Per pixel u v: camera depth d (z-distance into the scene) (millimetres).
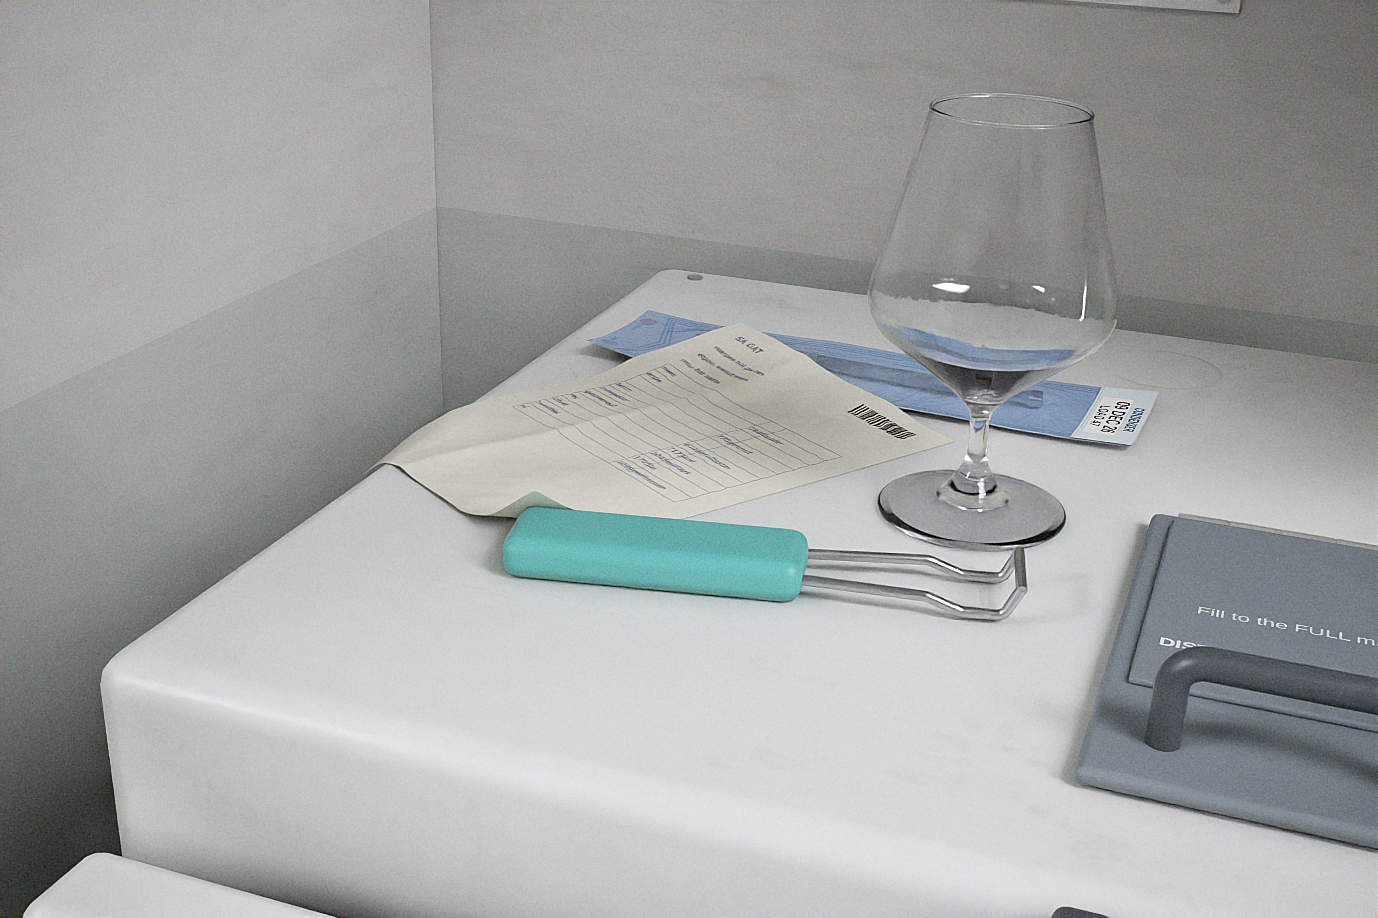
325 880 525
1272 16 834
